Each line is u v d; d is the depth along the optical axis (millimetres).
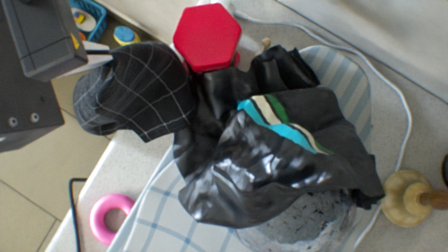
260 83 639
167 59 611
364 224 741
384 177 748
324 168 498
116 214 744
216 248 657
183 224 660
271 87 635
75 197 1640
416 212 685
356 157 567
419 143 753
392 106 759
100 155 1655
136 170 751
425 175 748
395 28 638
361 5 634
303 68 676
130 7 1441
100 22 1590
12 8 273
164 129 668
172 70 621
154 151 754
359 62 767
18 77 371
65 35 270
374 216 736
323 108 617
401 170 742
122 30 1494
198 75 663
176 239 659
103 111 577
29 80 379
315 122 602
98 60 493
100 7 1595
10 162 1653
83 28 1666
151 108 654
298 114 604
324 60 684
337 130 582
